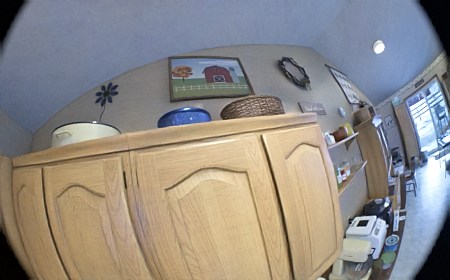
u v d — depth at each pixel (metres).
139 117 0.654
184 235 0.268
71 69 0.390
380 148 0.900
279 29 1.136
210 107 0.791
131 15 0.418
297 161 0.427
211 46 0.992
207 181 0.328
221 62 0.947
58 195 0.175
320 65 1.667
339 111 1.277
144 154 0.308
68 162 0.235
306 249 0.321
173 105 0.732
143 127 0.643
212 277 0.232
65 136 0.267
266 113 0.544
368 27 0.925
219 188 0.329
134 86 0.705
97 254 0.164
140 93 0.701
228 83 0.884
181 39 0.774
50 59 0.226
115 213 0.232
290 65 1.274
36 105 0.278
